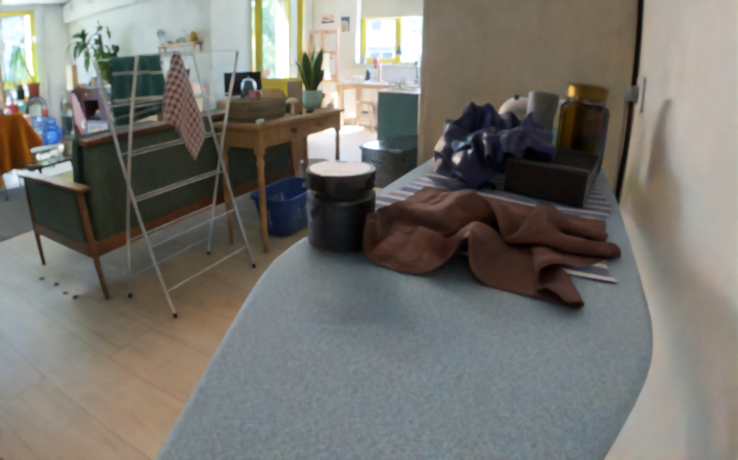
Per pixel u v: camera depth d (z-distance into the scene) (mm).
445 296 358
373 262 410
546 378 258
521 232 436
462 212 462
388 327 315
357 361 277
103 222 1880
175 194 2285
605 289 365
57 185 1784
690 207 466
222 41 5273
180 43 5170
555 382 253
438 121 1205
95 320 1744
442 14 1099
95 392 1325
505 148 602
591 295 356
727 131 362
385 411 234
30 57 5911
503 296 357
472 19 1071
